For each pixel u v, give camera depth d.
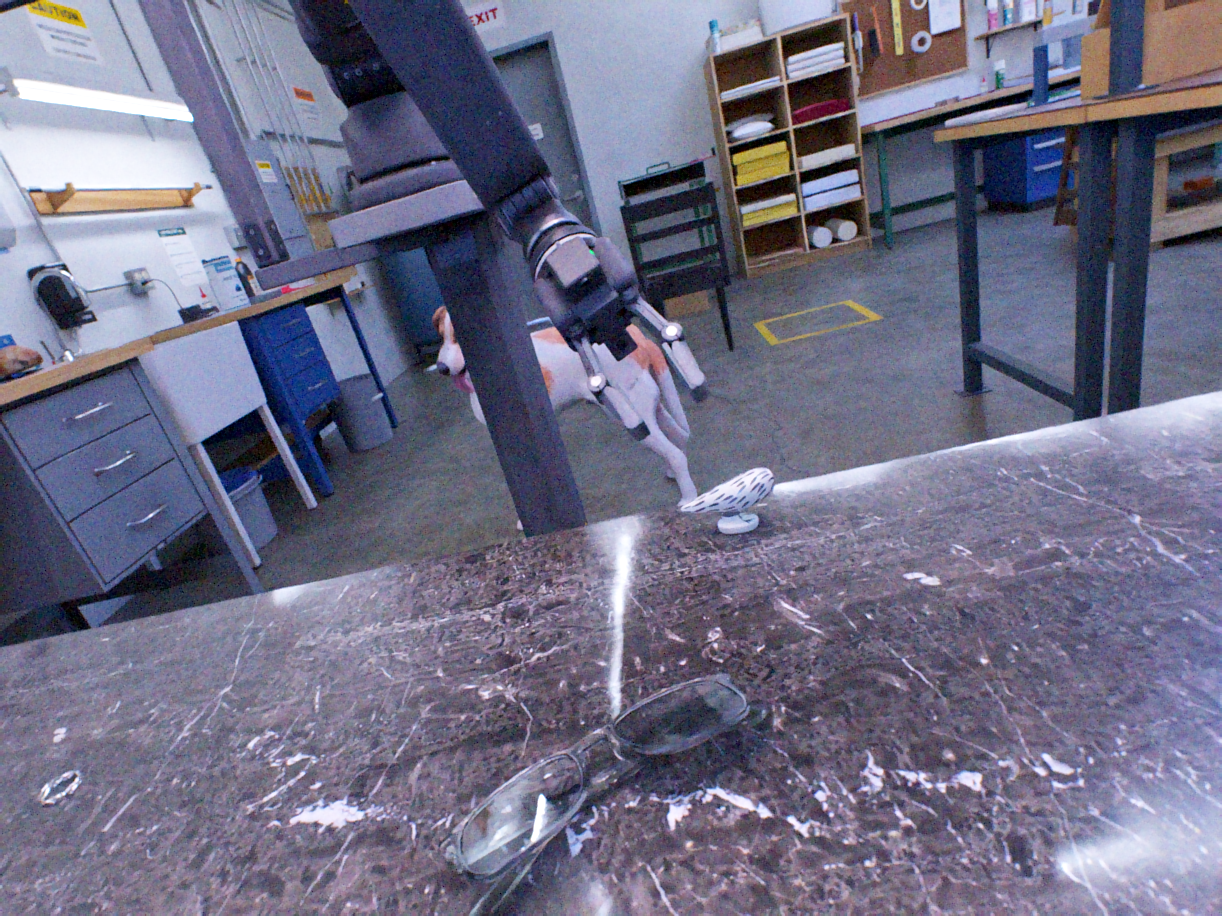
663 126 5.382
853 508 0.418
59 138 2.685
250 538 2.647
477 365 0.895
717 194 5.574
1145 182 1.298
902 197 5.514
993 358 2.032
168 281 3.138
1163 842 0.198
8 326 2.308
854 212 5.380
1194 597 0.280
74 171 2.727
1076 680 0.259
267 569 2.471
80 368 1.633
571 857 0.247
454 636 0.404
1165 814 0.205
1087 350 1.567
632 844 0.245
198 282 3.343
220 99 0.755
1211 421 0.400
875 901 0.205
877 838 0.223
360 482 3.144
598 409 3.210
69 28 2.849
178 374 2.264
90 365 1.663
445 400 4.246
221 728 0.379
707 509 0.426
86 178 2.781
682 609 0.369
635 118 5.367
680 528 0.453
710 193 3.098
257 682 0.414
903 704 0.271
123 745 0.389
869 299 3.779
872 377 2.644
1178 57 1.285
